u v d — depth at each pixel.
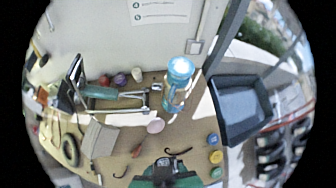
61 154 0.191
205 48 0.398
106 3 0.148
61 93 0.264
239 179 0.729
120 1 0.161
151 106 0.421
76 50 0.246
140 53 0.383
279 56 0.962
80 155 0.251
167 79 0.251
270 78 0.931
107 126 0.291
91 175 0.210
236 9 0.171
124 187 0.223
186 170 0.140
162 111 0.413
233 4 0.170
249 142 1.055
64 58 0.238
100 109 0.393
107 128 0.263
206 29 0.302
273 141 0.515
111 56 0.356
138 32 0.288
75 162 0.200
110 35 0.263
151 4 0.198
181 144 0.348
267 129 0.685
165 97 0.401
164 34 0.316
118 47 0.325
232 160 0.946
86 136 0.203
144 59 0.421
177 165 0.180
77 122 0.328
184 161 0.313
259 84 0.729
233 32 0.261
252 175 0.691
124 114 0.395
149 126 0.333
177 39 0.344
